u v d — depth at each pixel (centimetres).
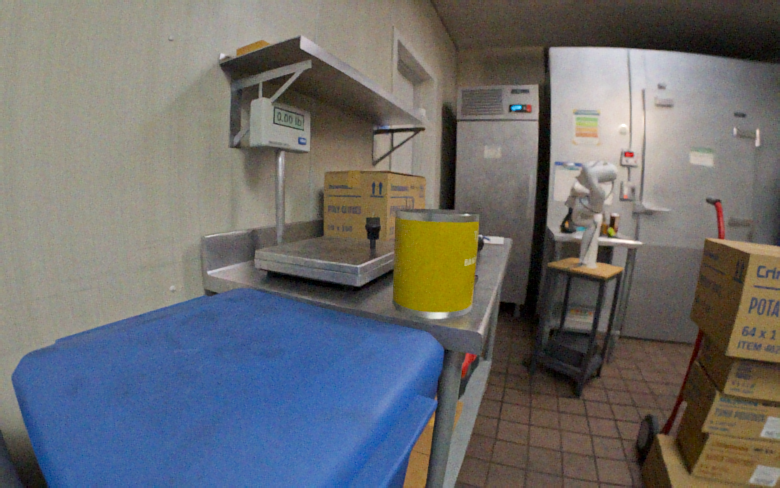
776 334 53.4
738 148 164.2
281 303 57.1
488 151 261.8
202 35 70.5
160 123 65.5
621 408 141.1
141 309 65.9
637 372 173.1
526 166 249.9
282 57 76.3
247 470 20.5
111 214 57.8
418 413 32.6
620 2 186.3
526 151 248.0
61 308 48.8
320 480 21.6
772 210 158.9
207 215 82.0
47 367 28.1
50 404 22.8
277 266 74.3
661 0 167.0
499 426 140.2
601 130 216.7
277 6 92.1
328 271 68.0
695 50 217.2
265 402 28.4
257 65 80.6
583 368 153.7
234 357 36.2
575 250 240.0
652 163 199.2
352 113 142.9
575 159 229.8
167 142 68.1
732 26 162.1
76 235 51.2
